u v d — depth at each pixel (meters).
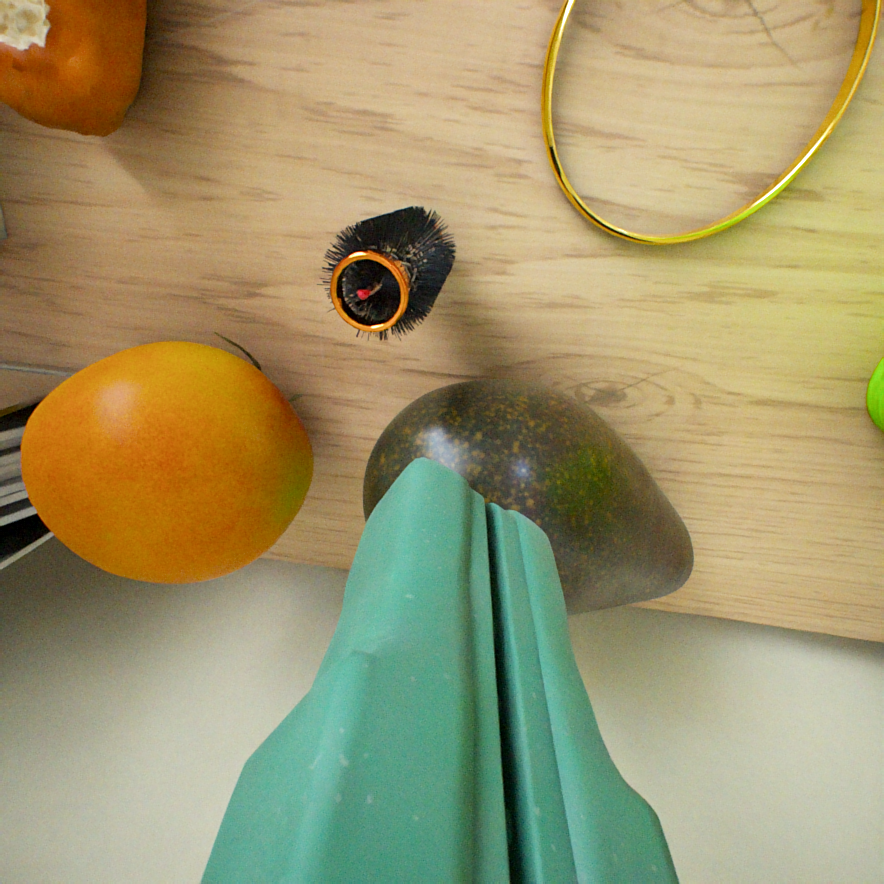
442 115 0.111
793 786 0.157
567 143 0.111
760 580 0.178
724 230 0.118
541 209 0.119
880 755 0.169
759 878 0.136
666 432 0.149
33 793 0.138
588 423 0.108
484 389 0.106
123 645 0.178
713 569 0.177
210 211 0.127
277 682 0.171
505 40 0.103
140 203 0.127
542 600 0.051
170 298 0.140
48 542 0.220
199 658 0.176
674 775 0.156
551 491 0.095
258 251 0.131
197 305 0.141
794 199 0.113
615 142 0.110
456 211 0.121
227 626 0.189
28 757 0.146
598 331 0.134
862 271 0.120
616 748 0.161
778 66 0.101
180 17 0.106
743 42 0.100
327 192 0.121
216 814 0.136
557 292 0.129
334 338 0.142
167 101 0.114
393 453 0.102
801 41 0.099
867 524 0.160
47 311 0.146
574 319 0.133
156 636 0.183
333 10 0.103
